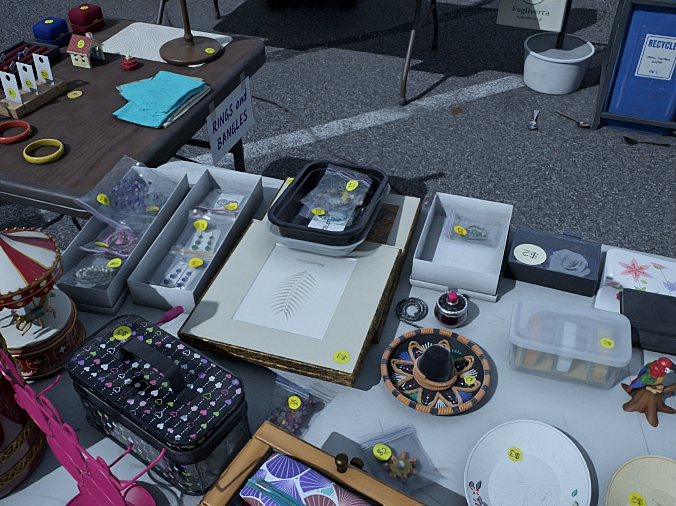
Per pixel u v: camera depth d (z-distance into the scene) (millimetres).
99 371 795
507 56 3385
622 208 2427
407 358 936
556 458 806
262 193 1219
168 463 765
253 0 3984
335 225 1082
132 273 1007
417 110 2977
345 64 3329
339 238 1001
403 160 2674
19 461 781
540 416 868
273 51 3449
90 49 1622
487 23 3702
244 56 1684
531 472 799
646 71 2654
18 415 765
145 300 1013
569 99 3043
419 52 3427
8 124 1419
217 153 1607
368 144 2766
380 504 660
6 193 1293
